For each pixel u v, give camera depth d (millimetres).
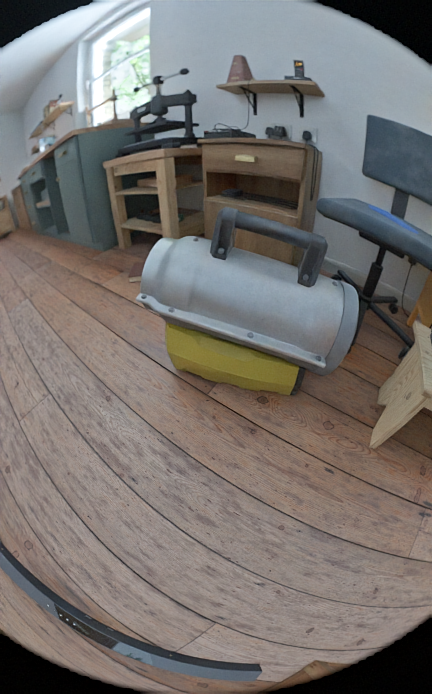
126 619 192
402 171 477
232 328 478
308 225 943
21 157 2315
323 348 441
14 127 1708
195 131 1031
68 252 1513
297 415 588
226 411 611
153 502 438
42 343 813
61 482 446
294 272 461
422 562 162
